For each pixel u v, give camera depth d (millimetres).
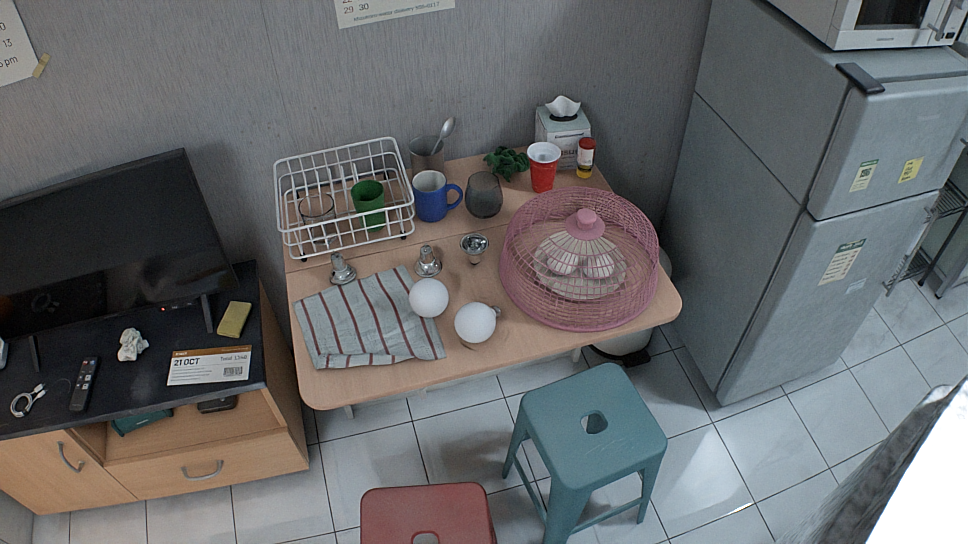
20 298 1285
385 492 1296
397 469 1801
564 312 1210
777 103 1303
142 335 1460
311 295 1307
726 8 1384
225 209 1528
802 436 1817
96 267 1305
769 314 1524
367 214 1312
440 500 1285
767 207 1439
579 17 1423
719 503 1689
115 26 1099
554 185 1533
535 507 1546
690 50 1578
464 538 1227
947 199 2032
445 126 1501
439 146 1517
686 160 1771
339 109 1426
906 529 683
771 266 1474
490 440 1863
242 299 1538
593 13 1424
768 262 1484
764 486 1713
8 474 1374
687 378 1990
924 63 1141
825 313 1620
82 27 1070
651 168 1867
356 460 1821
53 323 1376
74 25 1060
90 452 1419
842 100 1102
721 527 1638
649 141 1782
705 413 1898
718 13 1423
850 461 1739
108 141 1279
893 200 1313
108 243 1271
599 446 1364
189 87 1262
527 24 1401
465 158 1611
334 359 1173
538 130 1561
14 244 1177
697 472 1763
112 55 1141
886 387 1914
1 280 1228
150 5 1097
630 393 1453
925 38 1151
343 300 1298
